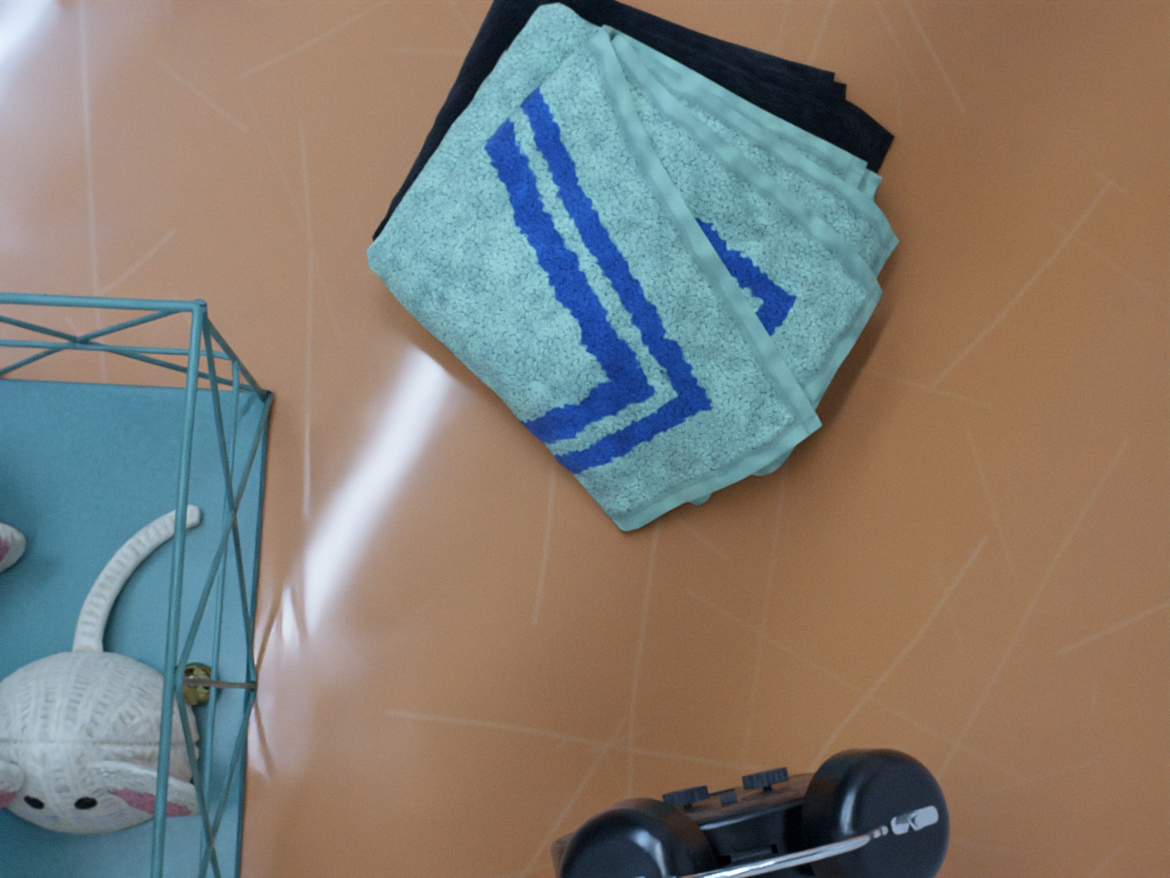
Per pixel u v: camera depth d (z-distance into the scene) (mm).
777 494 836
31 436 820
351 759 810
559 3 808
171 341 835
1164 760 824
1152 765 824
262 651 816
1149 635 833
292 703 813
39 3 857
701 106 805
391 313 841
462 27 863
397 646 819
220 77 855
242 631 811
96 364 832
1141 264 859
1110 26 877
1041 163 865
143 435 822
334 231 846
